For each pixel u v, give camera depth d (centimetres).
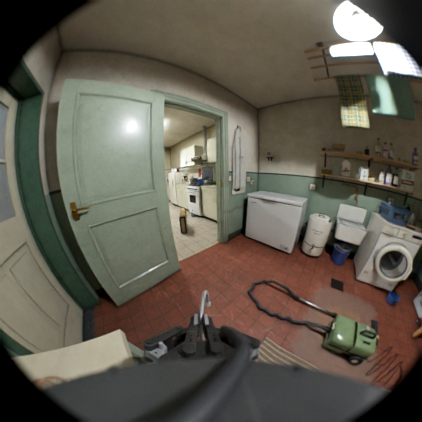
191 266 153.3
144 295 102.9
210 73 97.4
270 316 82.5
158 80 76.1
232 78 106.9
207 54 65.8
